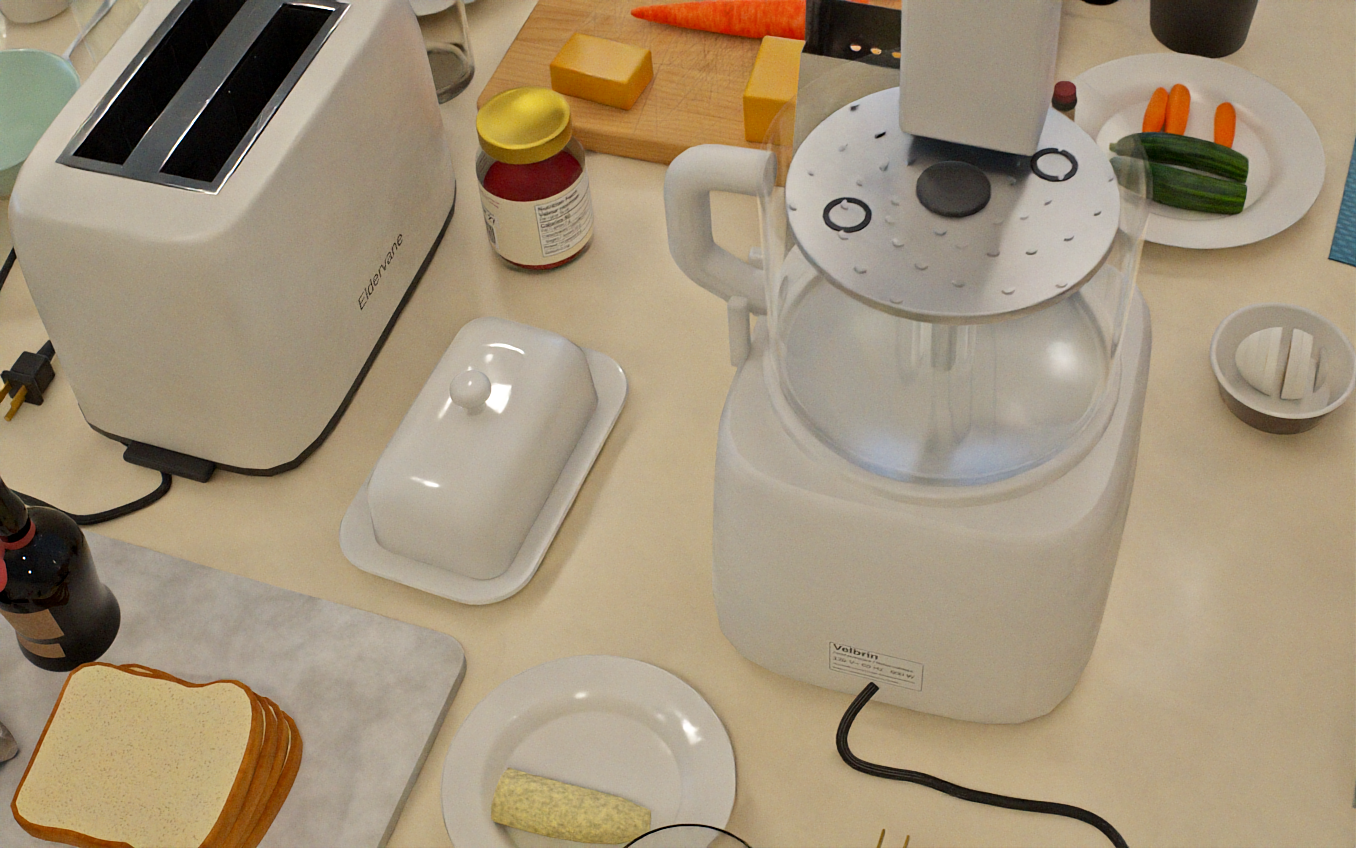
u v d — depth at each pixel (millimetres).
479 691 979
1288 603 984
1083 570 862
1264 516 1022
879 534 862
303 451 1071
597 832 894
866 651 910
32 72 1268
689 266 903
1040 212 811
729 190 854
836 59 1011
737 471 883
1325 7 1309
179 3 1072
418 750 945
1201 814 906
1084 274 785
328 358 1064
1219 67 1243
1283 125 1204
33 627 948
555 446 1045
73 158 988
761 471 875
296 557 1042
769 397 900
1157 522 1024
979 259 794
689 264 902
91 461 1096
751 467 878
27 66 1267
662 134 1220
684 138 1216
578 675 963
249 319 980
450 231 1204
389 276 1121
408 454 1007
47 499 1079
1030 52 776
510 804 900
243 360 997
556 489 1054
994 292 781
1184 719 943
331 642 991
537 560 1013
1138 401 897
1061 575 854
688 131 1220
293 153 985
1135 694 954
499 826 914
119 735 898
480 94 1259
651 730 950
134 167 980
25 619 940
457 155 1251
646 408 1099
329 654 986
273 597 1012
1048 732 943
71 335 1020
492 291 1167
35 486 1086
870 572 876
